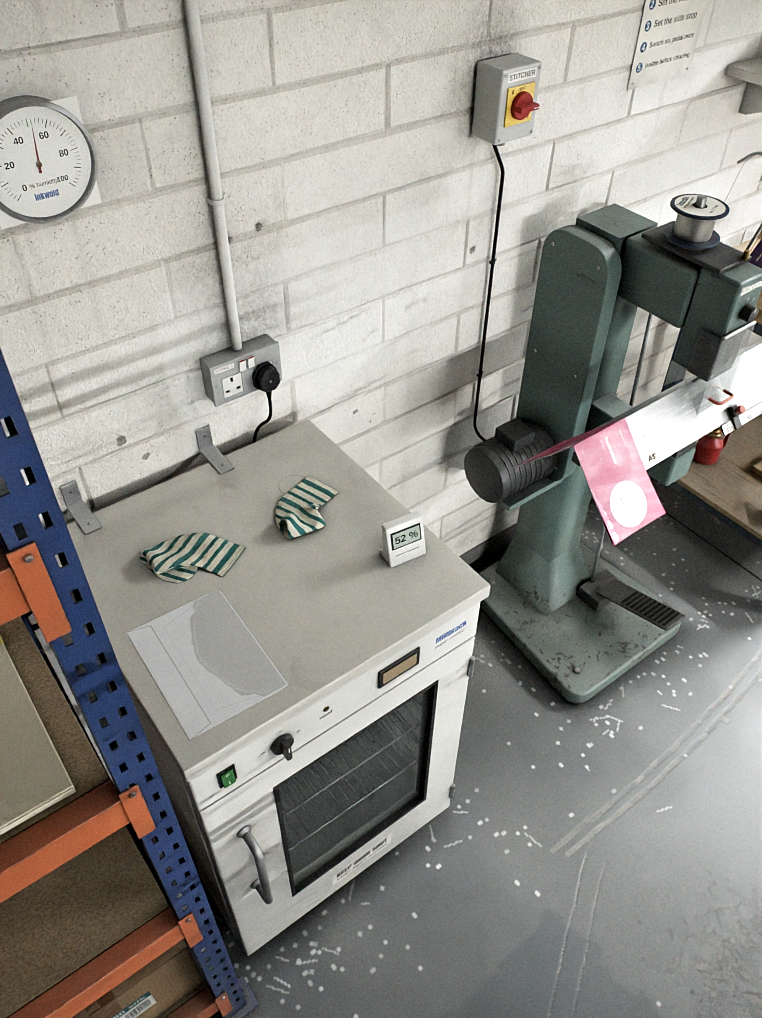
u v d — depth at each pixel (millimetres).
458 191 1628
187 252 1343
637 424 1638
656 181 2011
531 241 1857
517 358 2085
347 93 1350
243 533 1441
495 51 1485
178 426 1541
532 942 1819
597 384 1936
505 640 2413
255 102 1262
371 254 1586
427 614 1316
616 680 2316
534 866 1940
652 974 1774
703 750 2162
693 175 2094
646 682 2312
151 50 1126
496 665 2349
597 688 2236
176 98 1184
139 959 1278
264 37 1211
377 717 1416
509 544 2446
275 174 1356
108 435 1453
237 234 1378
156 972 1455
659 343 2498
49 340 1280
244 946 1660
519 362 2101
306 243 1475
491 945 1814
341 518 1470
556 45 1565
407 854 1957
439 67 1431
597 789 2080
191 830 1473
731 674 2334
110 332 1337
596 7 1570
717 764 2133
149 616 1307
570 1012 1721
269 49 1229
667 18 1701
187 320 1416
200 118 1208
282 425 1706
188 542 1419
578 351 1820
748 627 2456
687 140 1993
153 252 1303
